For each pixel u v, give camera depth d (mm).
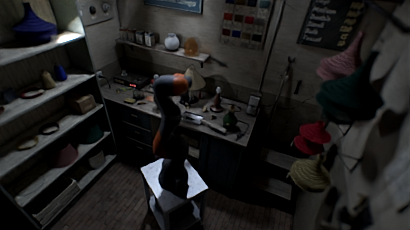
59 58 1813
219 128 1839
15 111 1398
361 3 1413
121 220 2043
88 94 1955
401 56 1119
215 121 1980
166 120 1340
